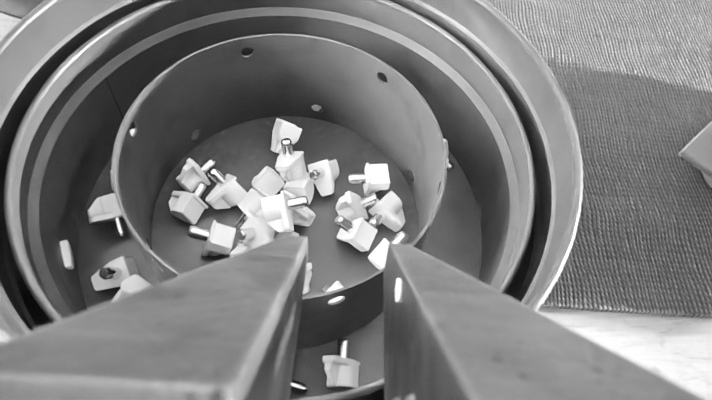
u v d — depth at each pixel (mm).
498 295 87
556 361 58
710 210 270
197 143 266
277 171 263
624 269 248
